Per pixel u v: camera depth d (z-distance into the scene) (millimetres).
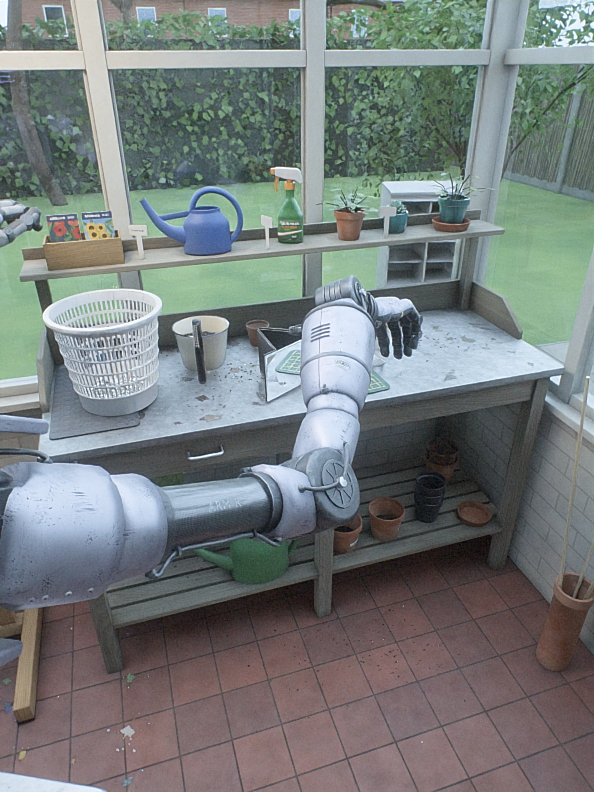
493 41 1873
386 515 2140
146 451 1516
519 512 2188
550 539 2038
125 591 1896
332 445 873
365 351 1020
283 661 1908
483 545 2359
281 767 1619
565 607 1732
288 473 766
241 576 1902
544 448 1991
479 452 2389
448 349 1901
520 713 1747
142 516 568
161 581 1932
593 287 1695
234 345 1945
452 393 1697
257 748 1665
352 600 2123
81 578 512
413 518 2188
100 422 1521
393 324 1437
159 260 1681
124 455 1502
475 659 1907
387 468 2461
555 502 1980
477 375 1740
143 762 1634
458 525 2170
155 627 2029
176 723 1731
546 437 1972
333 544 2021
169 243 1795
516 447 1978
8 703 1790
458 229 1920
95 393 1501
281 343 1707
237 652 1939
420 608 2088
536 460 2042
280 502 745
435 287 2161
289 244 1818
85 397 1532
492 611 2074
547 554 2067
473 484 2362
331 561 1935
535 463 2050
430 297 2175
